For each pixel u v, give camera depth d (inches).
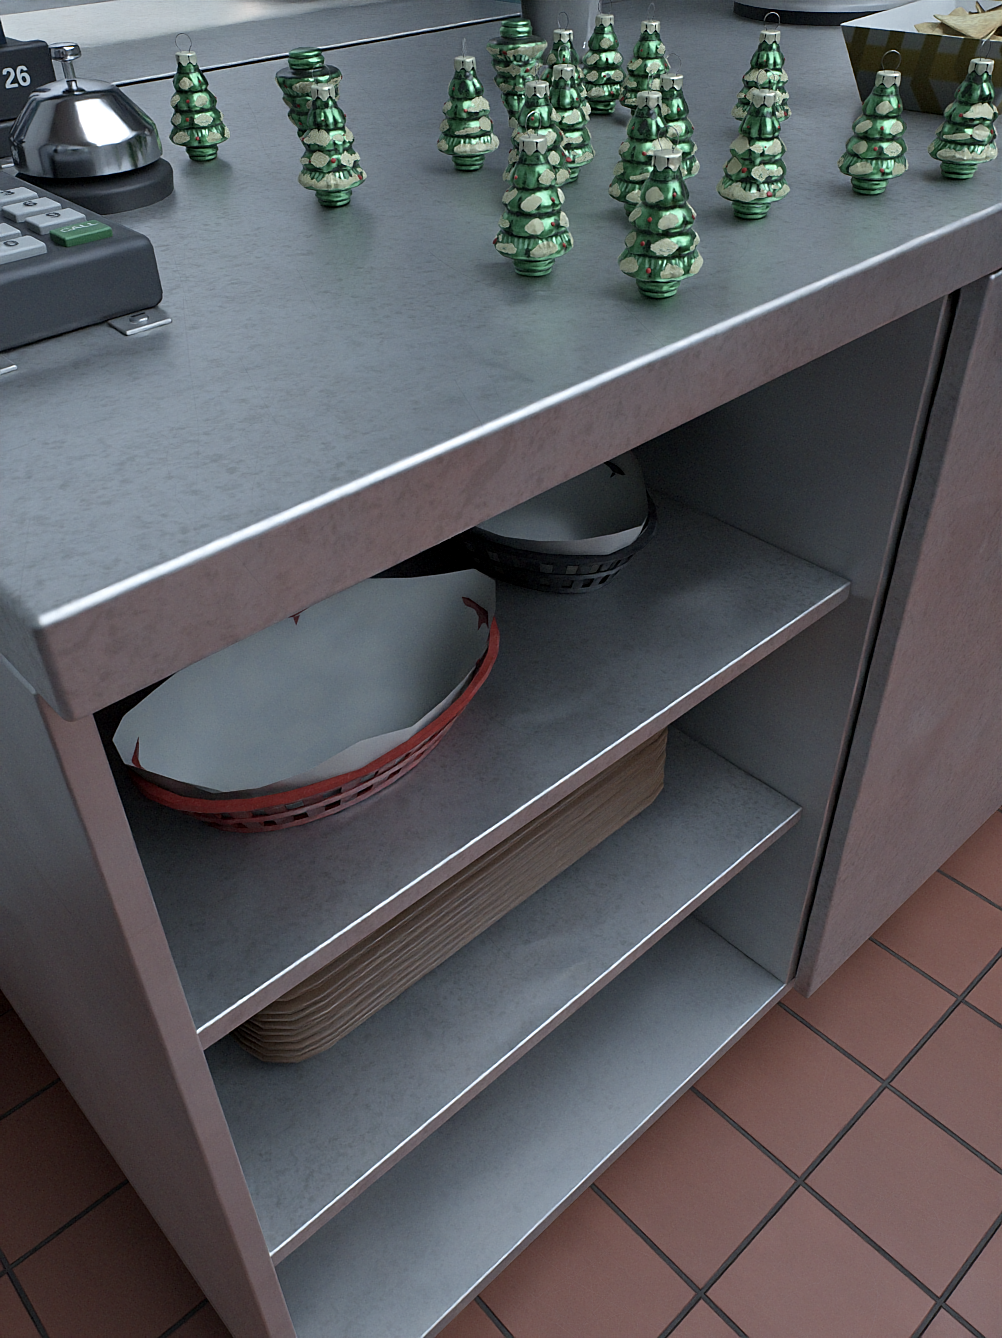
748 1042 47.65
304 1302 33.54
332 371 17.32
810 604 30.37
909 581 30.20
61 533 13.67
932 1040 47.55
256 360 17.71
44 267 17.92
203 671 25.92
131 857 16.11
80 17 44.85
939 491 28.43
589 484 33.73
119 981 18.93
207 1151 20.79
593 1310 39.40
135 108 24.20
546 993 31.35
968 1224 41.48
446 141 25.64
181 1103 19.80
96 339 18.53
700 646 29.00
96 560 13.17
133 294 19.09
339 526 14.63
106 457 15.22
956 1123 44.60
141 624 13.18
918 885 45.71
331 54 38.12
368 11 44.60
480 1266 34.26
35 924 24.62
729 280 20.13
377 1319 33.13
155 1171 28.91
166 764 24.37
